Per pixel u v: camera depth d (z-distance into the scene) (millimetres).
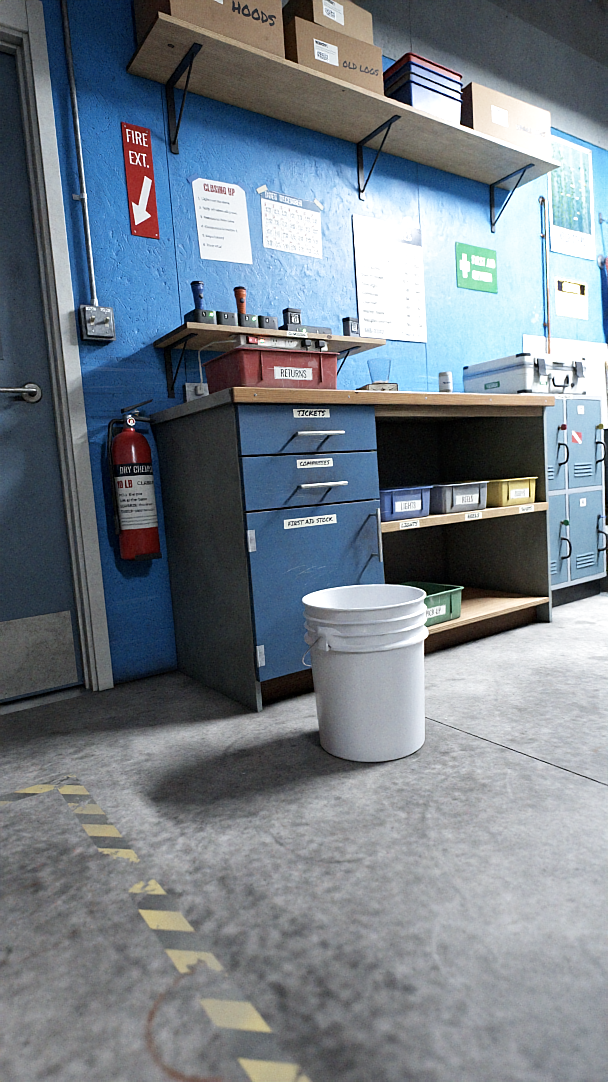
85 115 2022
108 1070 724
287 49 2213
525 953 854
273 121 2411
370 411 1979
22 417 2028
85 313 2003
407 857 1085
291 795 1327
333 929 925
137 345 2153
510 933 893
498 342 3206
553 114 3372
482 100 2678
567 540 2806
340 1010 784
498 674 2004
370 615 1398
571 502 2860
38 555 2075
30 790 1433
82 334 2023
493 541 2789
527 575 2663
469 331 3081
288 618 1840
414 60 2448
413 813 1224
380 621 1398
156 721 1806
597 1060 695
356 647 1408
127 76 2092
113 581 2143
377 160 2707
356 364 2694
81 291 2040
